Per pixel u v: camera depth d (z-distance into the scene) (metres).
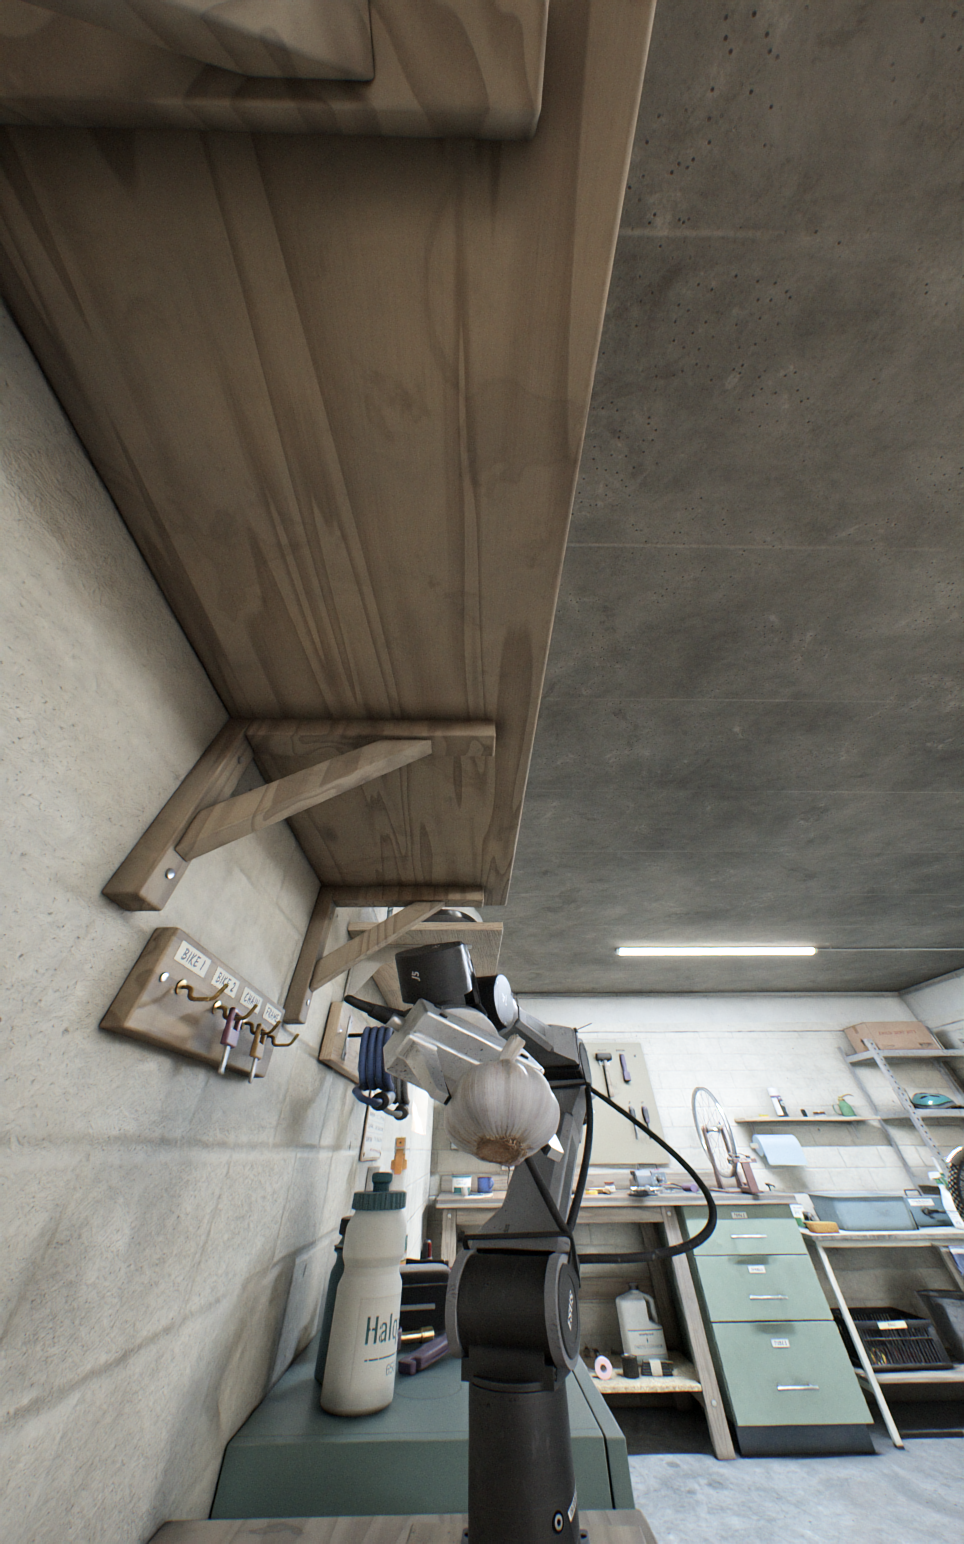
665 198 0.656
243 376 0.249
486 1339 0.342
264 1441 0.456
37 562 0.247
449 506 0.300
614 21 0.171
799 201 0.659
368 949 0.650
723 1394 2.115
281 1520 0.358
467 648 0.385
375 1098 0.714
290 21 0.148
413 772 0.510
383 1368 0.523
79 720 0.275
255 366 0.246
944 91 0.591
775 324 0.758
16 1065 0.238
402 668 0.400
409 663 0.396
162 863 0.314
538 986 3.813
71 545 0.268
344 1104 0.883
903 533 1.018
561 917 2.684
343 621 0.364
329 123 0.181
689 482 0.936
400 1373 0.592
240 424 0.265
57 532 0.259
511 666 0.400
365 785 0.528
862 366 0.799
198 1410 0.406
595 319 0.233
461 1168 3.077
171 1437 0.369
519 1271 0.366
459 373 0.249
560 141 0.192
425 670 0.402
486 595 0.348
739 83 0.586
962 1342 2.352
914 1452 1.990
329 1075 0.784
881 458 0.906
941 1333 2.436
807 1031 3.774
